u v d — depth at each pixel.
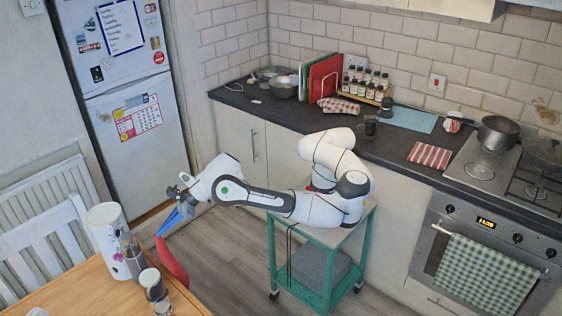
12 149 1.486
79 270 1.288
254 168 2.324
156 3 1.851
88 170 1.829
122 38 1.776
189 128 2.319
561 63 1.396
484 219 1.341
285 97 2.131
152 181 2.281
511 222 1.267
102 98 1.819
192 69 2.105
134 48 1.845
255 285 2.096
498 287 1.340
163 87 2.089
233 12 2.182
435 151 1.588
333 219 1.080
